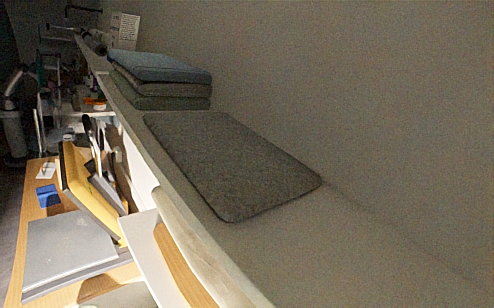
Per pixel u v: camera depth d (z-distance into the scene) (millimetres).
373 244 246
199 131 356
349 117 326
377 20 272
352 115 322
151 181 969
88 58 762
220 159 293
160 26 752
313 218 265
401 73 263
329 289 176
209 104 526
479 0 190
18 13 3138
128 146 1193
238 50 476
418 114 256
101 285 849
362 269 205
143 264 470
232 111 513
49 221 903
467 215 221
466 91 210
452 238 234
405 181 277
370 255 227
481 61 196
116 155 1305
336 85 334
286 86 400
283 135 419
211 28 535
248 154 331
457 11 203
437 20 219
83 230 943
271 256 197
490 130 198
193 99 490
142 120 380
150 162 290
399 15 249
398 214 287
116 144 1432
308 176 321
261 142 387
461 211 226
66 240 859
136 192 1165
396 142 281
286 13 377
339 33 316
